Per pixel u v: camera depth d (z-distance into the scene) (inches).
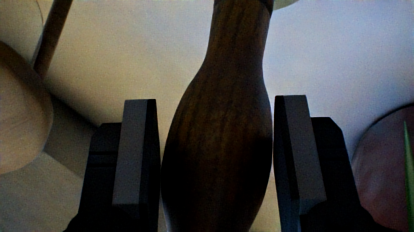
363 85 13.67
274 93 14.13
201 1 12.64
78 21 13.35
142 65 14.00
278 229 17.63
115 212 5.61
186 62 13.79
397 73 13.34
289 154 6.16
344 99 14.01
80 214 5.61
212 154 6.79
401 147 13.04
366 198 12.77
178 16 12.96
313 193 5.78
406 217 11.80
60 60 14.17
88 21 13.32
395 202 12.14
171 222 6.71
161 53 13.69
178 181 6.78
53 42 9.15
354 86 13.72
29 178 12.84
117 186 5.90
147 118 6.59
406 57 13.02
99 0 12.91
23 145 7.80
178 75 14.08
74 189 13.52
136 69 14.10
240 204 6.70
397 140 13.25
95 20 13.28
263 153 7.06
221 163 6.75
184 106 7.32
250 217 6.83
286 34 12.96
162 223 16.30
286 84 13.90
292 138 6.32
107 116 15.26
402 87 13.59
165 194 6.90
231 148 6.84
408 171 11.01
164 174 7.00
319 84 13.79
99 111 15.17
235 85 7.34
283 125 6.46
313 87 13.87
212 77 7.45
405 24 12.47
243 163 6.82
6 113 7.43
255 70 7.73
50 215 12.90
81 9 13.12
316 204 5.77
